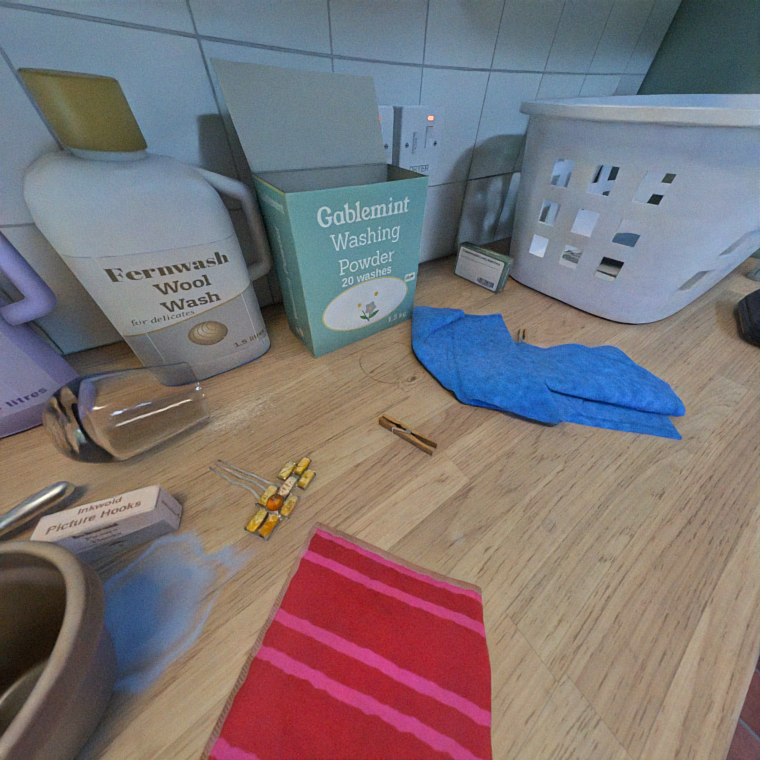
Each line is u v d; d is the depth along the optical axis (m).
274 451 0.318
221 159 0.387
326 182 0.388
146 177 0.259
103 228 0.261
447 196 0.629
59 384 0.335
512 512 0.285
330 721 0.191
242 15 0.338
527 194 0.534
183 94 0.342
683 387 0.423
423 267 0.678
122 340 0.442
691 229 0.405
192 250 0.303
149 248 0.283
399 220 0.387
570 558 0.262
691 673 0.220
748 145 0.340
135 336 0.324
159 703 0.198
